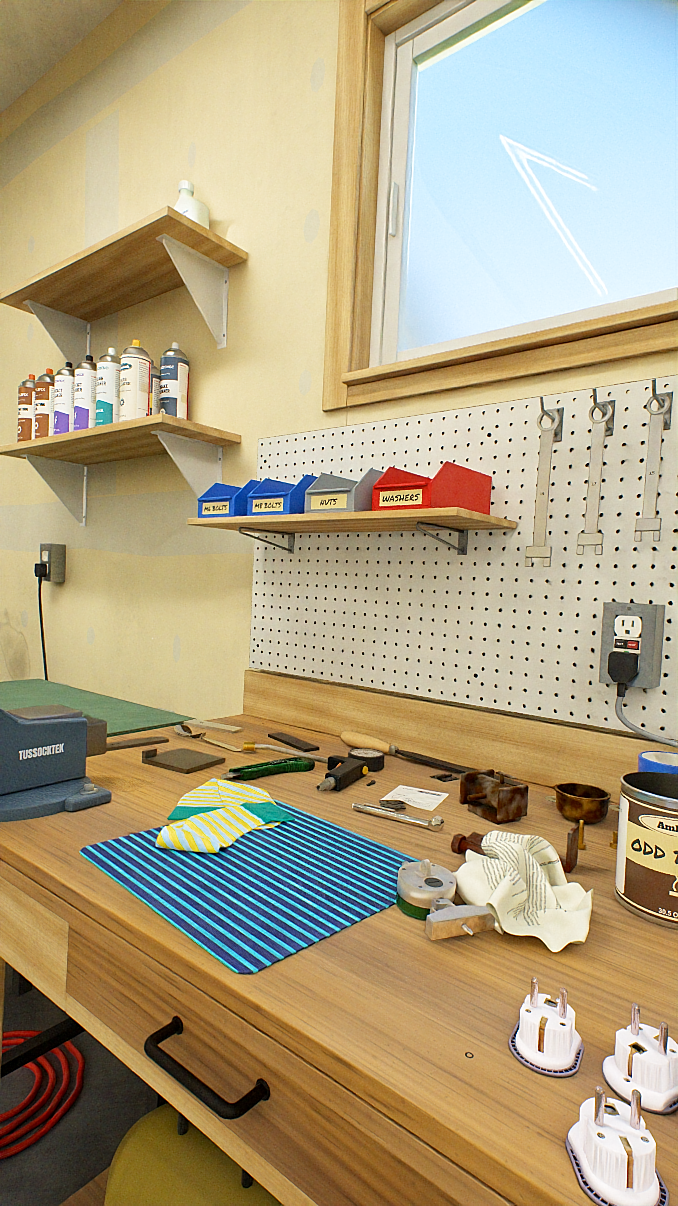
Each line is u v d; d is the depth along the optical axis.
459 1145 0.374
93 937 0.615
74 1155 1.405
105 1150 1.418
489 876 0.619
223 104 1.545
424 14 1.261
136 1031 0.636
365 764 1.040
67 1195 1.319
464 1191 0.373
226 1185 0.890
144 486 1.753
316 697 1.342
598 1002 0.498
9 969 2.026
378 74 1.308
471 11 1.206
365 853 0.741
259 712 1.448
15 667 2.219
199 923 0.577
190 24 1.616
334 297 1.320
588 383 1.017
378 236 1.328
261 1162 0.533
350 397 1.295
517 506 1.063
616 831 0.801
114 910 0.598
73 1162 1.389
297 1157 0.504
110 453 1.721
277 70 1.434
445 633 1.148
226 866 0.692
